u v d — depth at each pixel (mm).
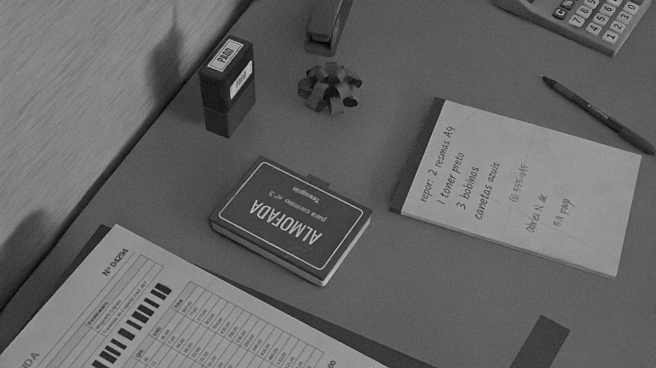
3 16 681
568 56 1007
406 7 1049
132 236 772
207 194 886
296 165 909
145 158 911
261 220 847
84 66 805
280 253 826
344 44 1011
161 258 760
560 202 880
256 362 705
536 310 816
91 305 732
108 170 913
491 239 855
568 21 1022
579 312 816
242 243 848
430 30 1027
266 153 917
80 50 790
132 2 838
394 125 943
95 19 794
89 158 871
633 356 791
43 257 860
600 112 947
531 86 979
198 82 973
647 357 790
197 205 878
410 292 825
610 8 1033
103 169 903
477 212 871
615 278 838
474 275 837
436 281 832
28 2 702
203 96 889
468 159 910
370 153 920
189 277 749
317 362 706
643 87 982
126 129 916
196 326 723
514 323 808
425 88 974
